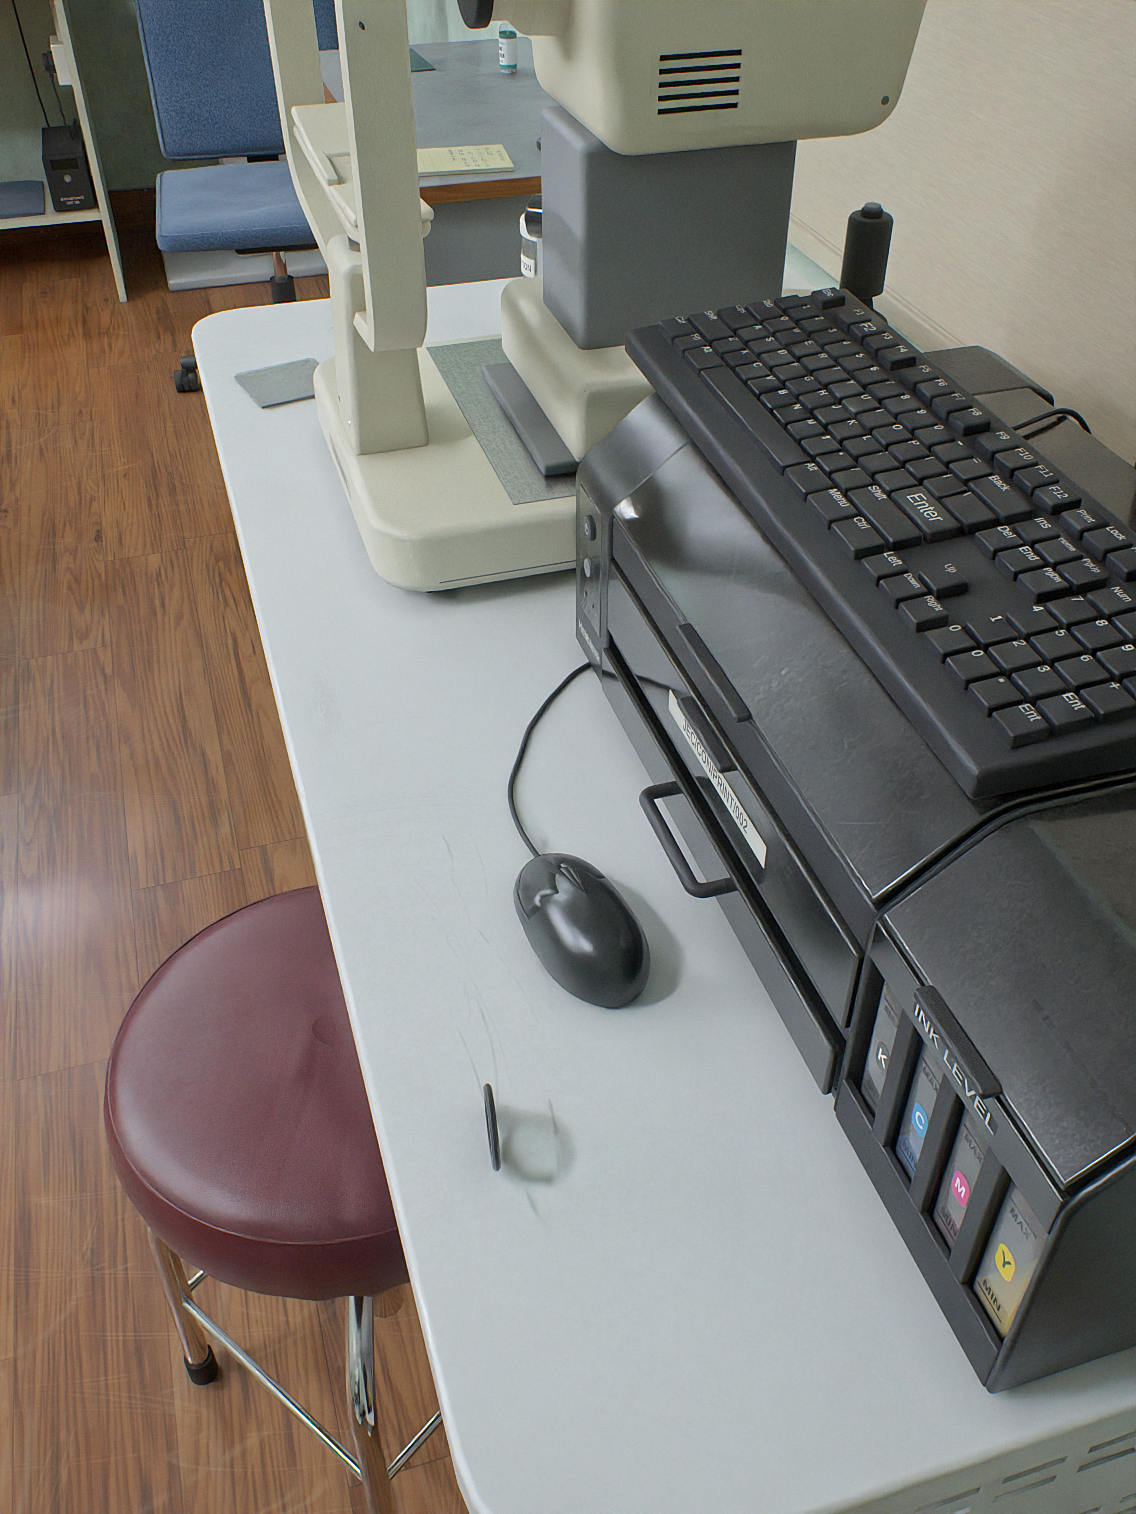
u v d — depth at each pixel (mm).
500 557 933
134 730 2156
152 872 1909
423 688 874
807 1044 622
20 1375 1357
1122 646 548
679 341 801
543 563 947
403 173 732
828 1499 494
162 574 2514
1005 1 1220
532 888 702
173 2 2751
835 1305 551
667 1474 501
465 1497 509
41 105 3661
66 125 3403
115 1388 1347
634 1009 670
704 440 731
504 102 2062
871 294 1031
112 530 2637
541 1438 510
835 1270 563
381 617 937
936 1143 519
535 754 822
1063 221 1201
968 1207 503
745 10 808
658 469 765
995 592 595
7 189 3666
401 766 813
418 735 836
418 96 2088
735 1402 521
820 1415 517
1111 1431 532
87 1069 1647
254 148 2945
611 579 794
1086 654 554
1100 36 1112
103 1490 1273
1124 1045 446
